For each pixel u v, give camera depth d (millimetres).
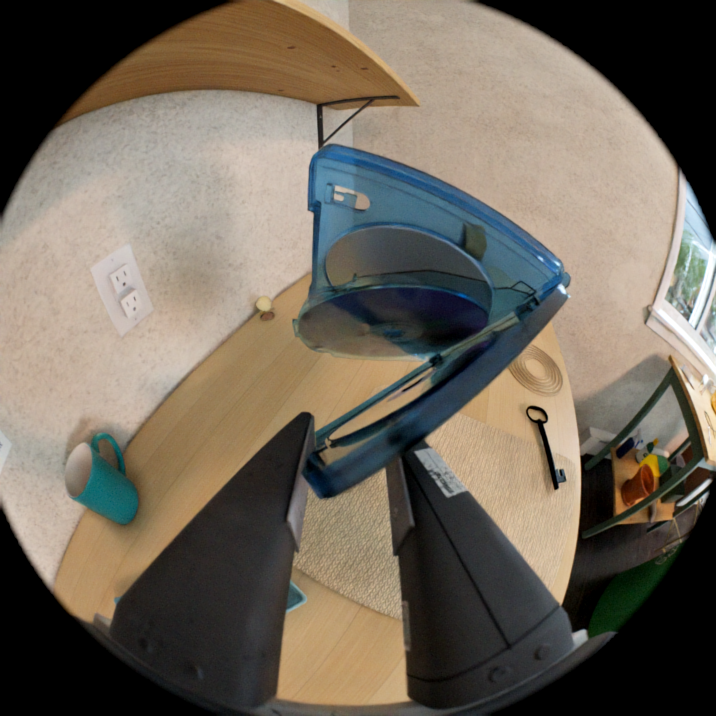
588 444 796
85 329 177
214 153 255
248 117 260
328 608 146
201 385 353
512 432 279
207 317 392
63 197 71
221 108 203
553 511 185
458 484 64
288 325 459
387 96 314
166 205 234
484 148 440
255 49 83
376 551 190
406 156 562
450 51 209
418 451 79
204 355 409
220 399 333
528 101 243
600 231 388
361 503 229
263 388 349
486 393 331
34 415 95
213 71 103
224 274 397
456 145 473
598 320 558
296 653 100
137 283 239
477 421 295
